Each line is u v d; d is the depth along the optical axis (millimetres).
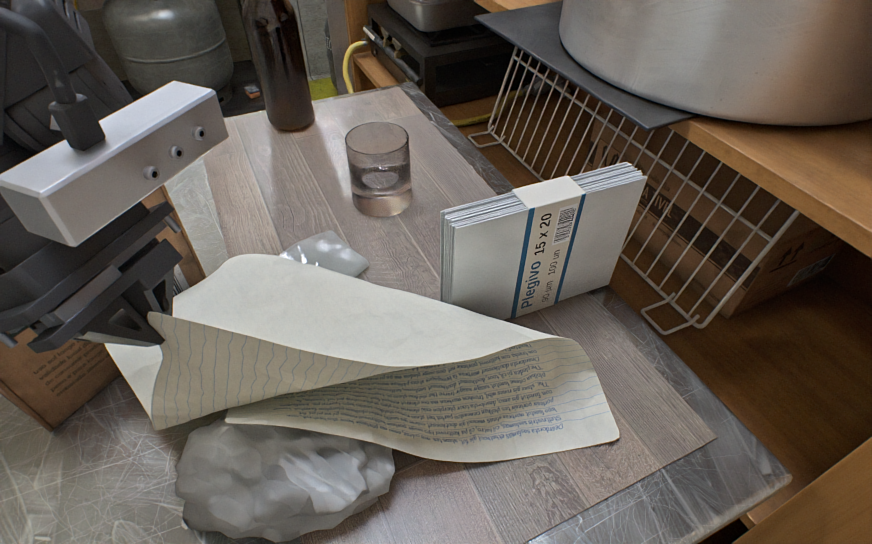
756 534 596
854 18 418
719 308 766
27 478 420
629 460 432
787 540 556
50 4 231
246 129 818
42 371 421
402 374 489
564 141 1203
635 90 529
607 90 547
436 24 1262
